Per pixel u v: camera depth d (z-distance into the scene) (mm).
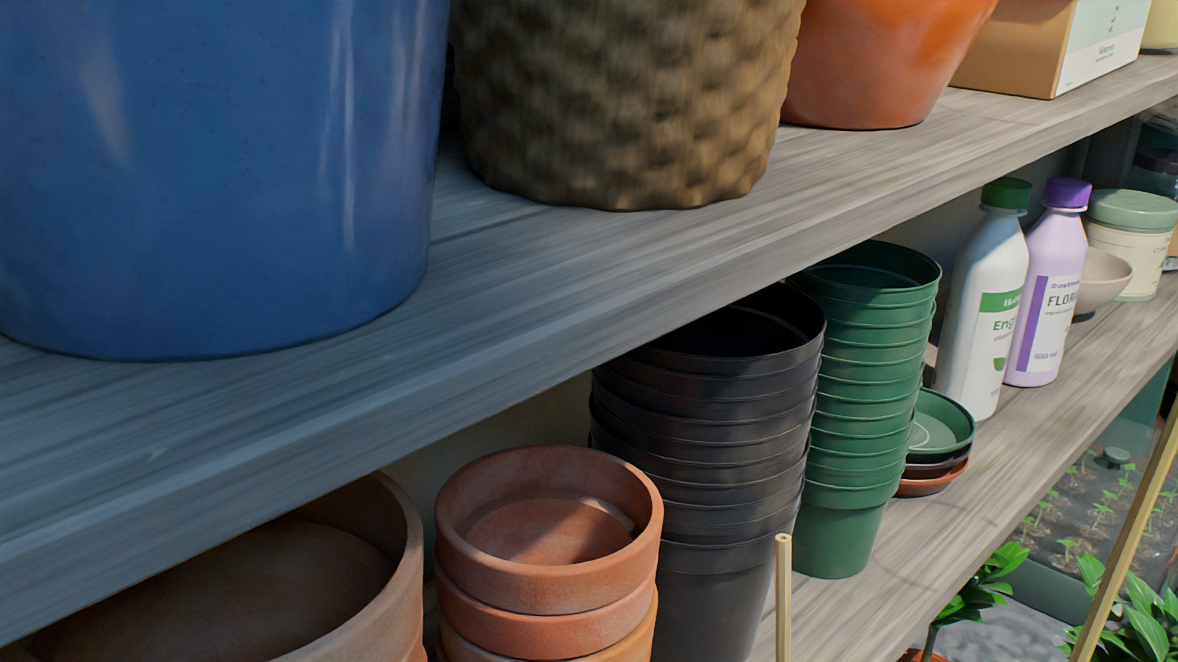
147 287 233
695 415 489
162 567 203
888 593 651
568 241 338
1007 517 736
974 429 755
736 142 369
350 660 296
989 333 823
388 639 311
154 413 223
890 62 478
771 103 376
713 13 338
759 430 495
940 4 463
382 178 253
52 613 188
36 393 229
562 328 277
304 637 394
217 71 214
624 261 322
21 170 221
